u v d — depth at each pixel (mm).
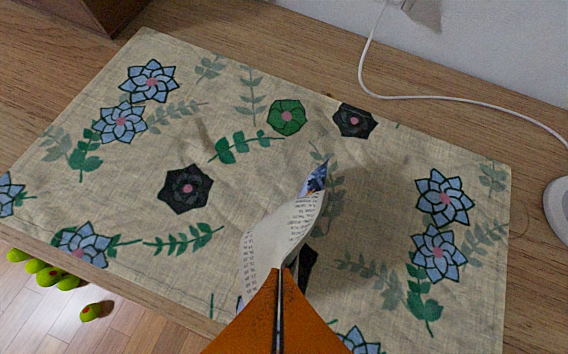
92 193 221
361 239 226
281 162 247
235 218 223
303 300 92
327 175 246
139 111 255
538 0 237
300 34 316
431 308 209
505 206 249
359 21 323
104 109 252
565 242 239
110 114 250
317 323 77
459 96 300
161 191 226
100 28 272
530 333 210
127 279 198
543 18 247
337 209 234
